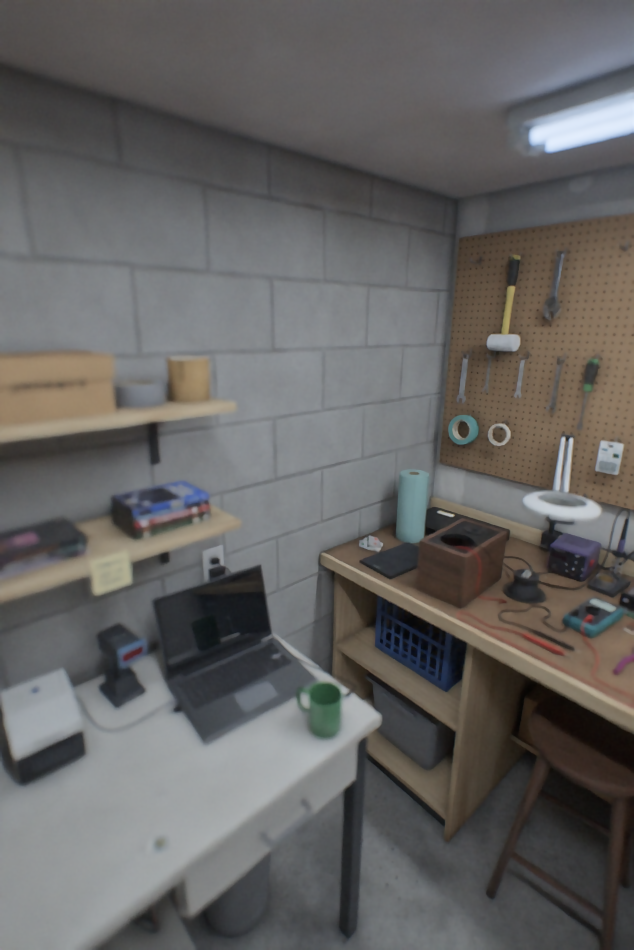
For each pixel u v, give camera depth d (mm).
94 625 1266
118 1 713
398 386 1859
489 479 1969
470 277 1837
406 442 1976
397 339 1792
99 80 947
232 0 709
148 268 1147
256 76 927
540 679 1201
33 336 1025
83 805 947
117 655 1112
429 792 1727
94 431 1152
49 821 916
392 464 1948
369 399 1767
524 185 1640
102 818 923
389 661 1826
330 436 1679
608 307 1516
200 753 1063
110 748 1074
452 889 1528
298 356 1505
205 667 1302
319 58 863
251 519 1532
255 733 1116
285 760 1047
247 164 1250
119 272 1107
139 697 1221
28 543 963
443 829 1709
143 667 1327
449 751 1881
